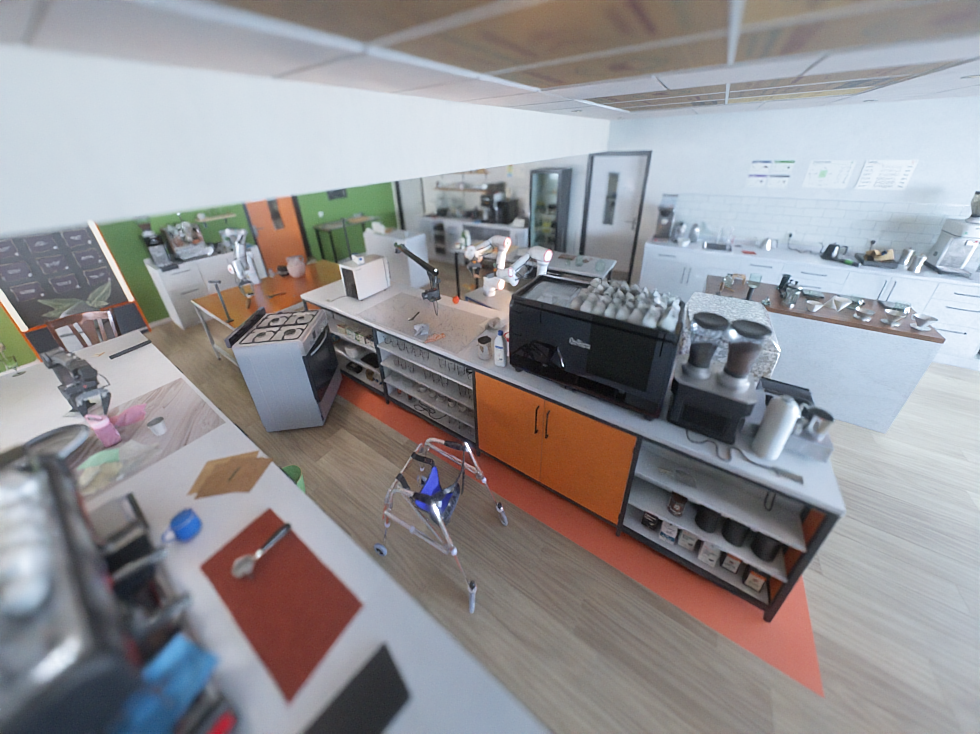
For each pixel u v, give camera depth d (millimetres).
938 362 3731
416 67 1207
